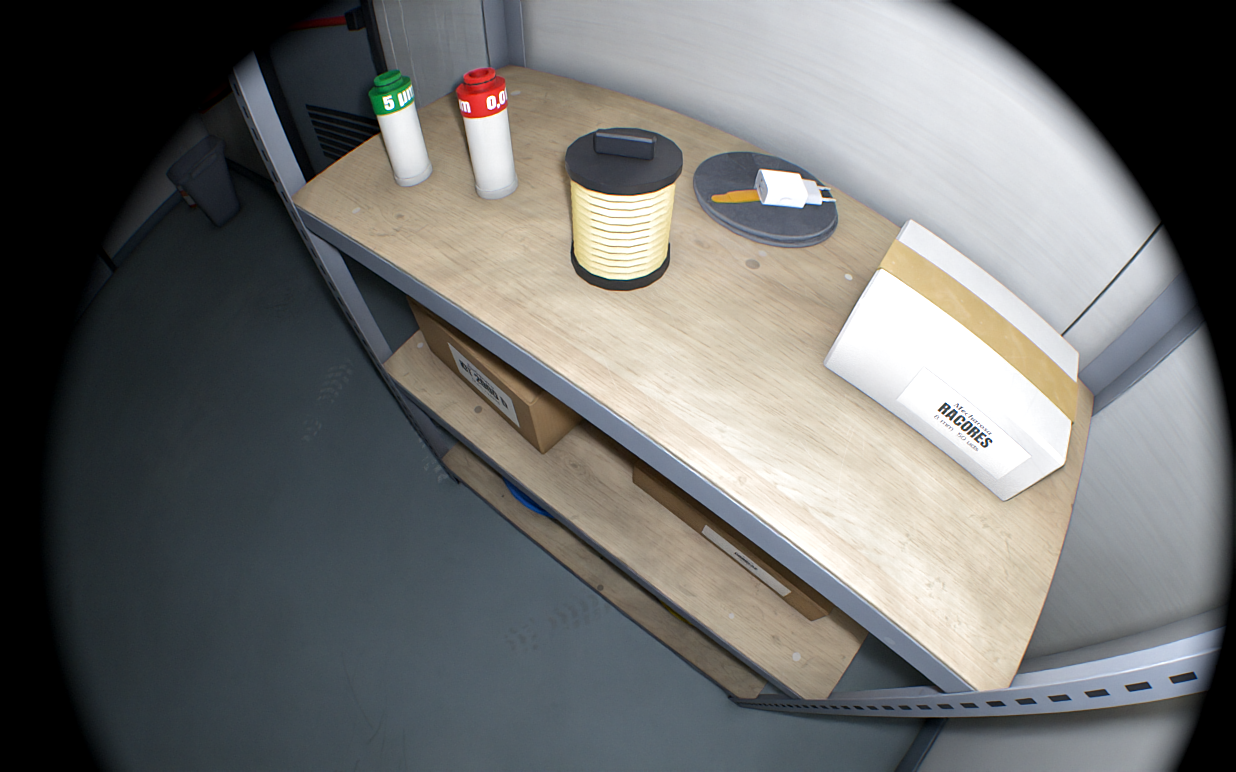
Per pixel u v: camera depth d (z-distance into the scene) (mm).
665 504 814
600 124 526
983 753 898
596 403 405
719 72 470
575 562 1229
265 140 393
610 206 349
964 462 392
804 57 390
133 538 1268
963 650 353
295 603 1256
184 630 1196
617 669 1254
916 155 415
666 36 454
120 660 1130
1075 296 395
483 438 852
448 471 1308
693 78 497
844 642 773
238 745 1111
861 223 488
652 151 328
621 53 510
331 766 1128
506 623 1276
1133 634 635
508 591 1300
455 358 802
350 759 1140
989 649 354
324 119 1146
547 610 1290
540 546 1248
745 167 491
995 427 338
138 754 1035
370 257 464
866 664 1274
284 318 1547
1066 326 432
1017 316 350
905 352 349
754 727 1220
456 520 1349
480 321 426
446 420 860
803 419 406
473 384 839
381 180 490
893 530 381
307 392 1453
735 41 416
